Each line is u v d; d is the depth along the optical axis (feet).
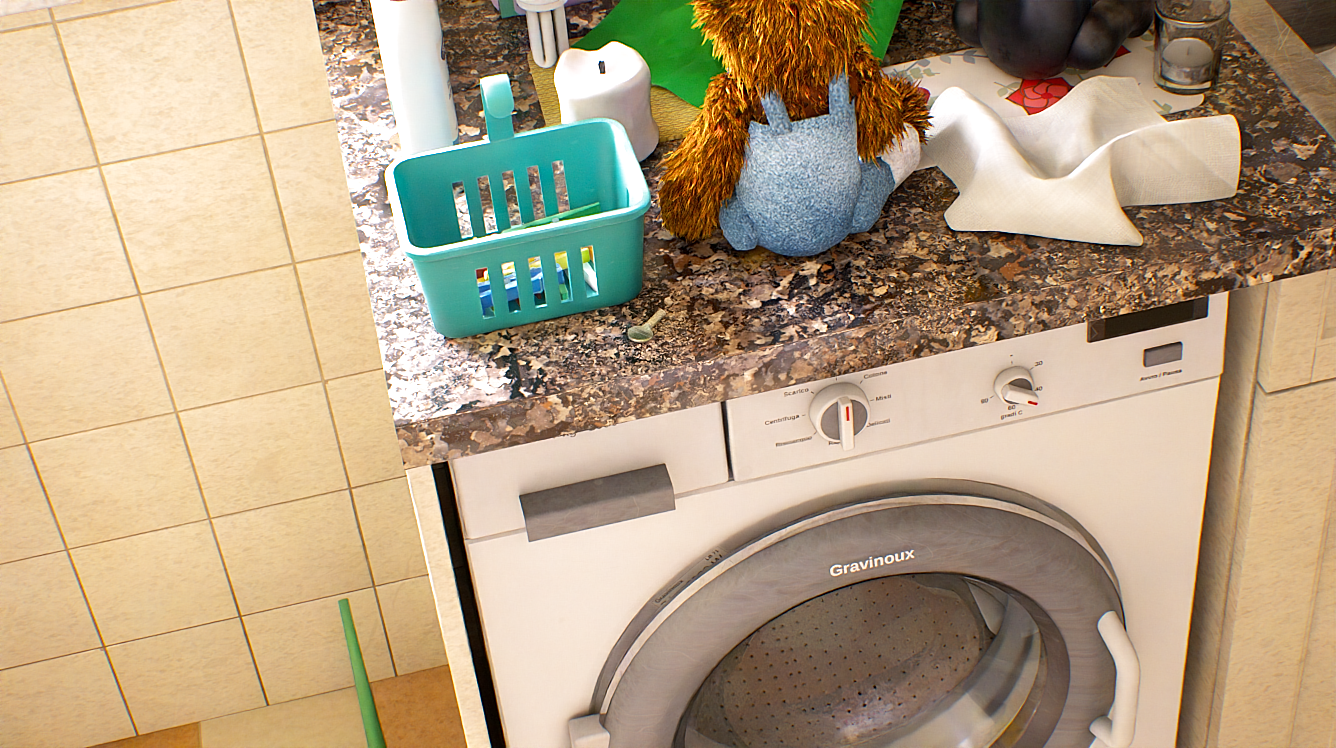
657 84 5.281
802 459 5.038
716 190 4.616
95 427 6.773
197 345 6.661
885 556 5.122
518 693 5.339
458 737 7.575
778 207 4.585
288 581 7.389
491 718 7.631
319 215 6.461
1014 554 5.233
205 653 7.516
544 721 5.429
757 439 4.972
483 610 5.122
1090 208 4.611
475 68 5.486
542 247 4.483
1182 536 5.558
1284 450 5.310
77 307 6.472
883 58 5.362
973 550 5.185
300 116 6.226
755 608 5.130
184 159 6.227
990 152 4.751
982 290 4.601
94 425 6.766
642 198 4.493
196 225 6.381
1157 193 4.764
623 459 4.914
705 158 4.551
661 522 5.075
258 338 6.699
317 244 6.526
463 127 5.274
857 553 5.101
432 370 4.543
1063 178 4.620
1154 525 5.504
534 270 4.648
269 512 7.167
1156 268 4.634
